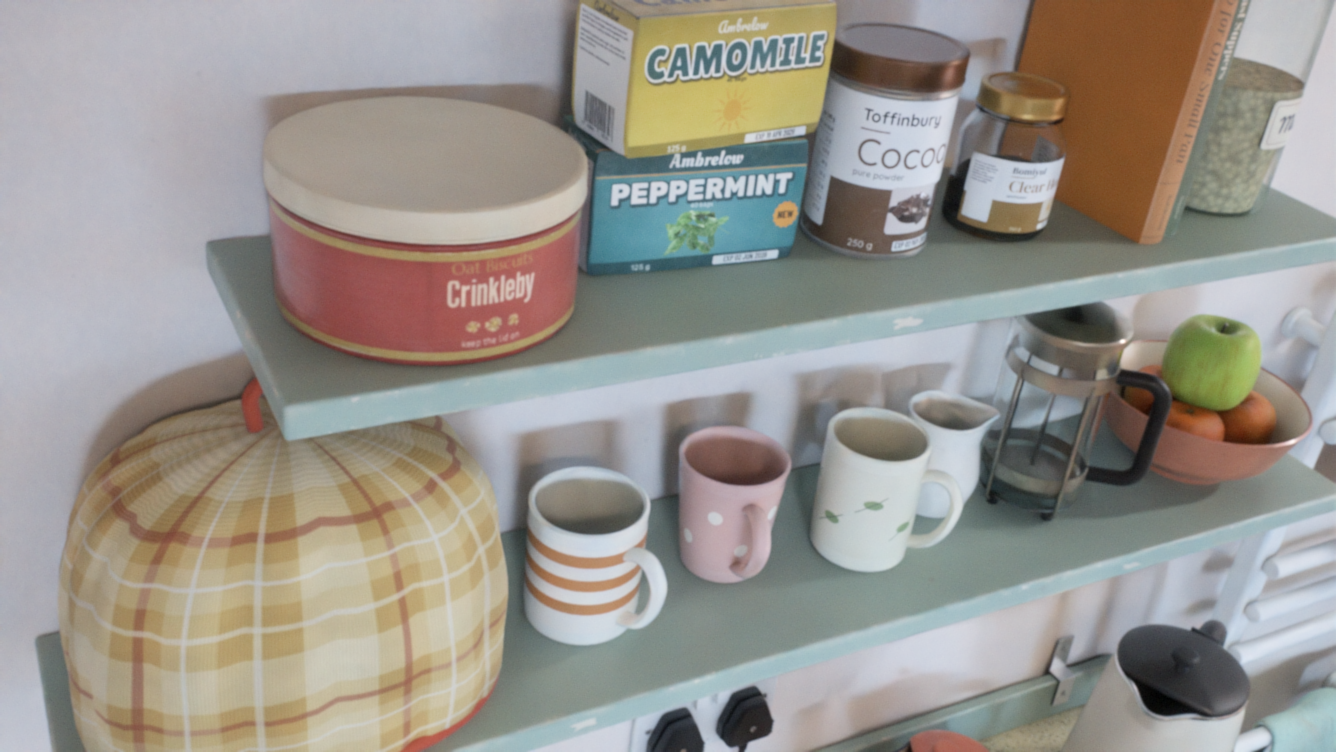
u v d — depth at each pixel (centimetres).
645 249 79.4
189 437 73.4
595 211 76.7
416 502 73.8
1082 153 95.4
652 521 103.0
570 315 73.8
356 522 71.7
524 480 98.5
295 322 69.3
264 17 73.2
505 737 82.2
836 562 100.1
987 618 137.1
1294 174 123.7
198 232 77.5
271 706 72.1
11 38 67.9
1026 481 106.6
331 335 67.7
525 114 76.8
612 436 100.4
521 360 69.4
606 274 79.2
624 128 73.6
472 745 81.3
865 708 134.9
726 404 104.4
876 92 80.2
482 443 94.9
